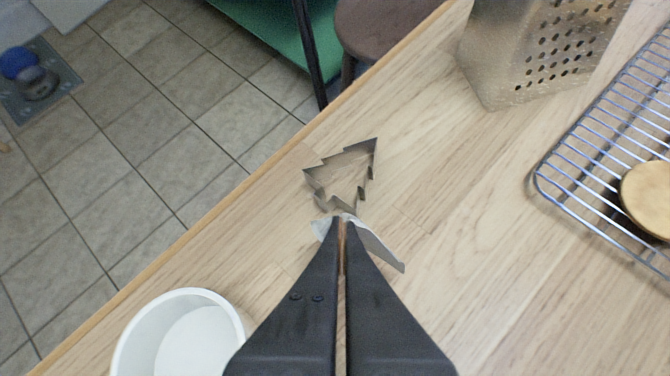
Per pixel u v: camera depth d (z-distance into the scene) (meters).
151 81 1.725
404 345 0.084
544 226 0.285
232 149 1.491
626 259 0.267
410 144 0.333
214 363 0.261
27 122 1.700
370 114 0.353
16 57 1.903
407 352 0.082
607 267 0.266
